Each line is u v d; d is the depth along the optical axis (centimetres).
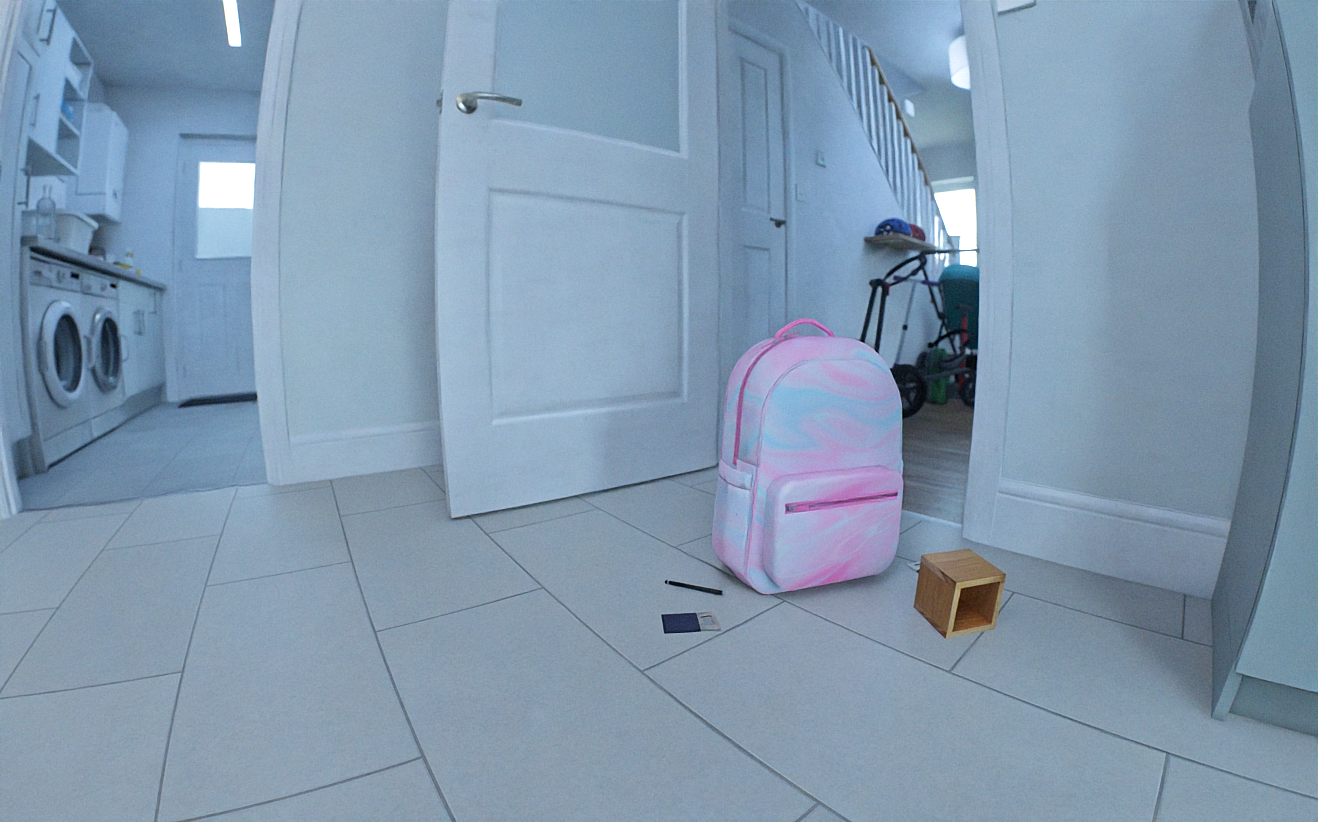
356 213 145.2
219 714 46.3
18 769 26.5
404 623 73.9
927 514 121.1
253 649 60.6
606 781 46.3
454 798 42.1
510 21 113.3
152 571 76.3
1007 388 95.9
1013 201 91.7
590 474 140.6
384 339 155.7
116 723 39.0
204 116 296.5
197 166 306.5
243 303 346.2
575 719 55.9
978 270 341.1
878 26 287.5
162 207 288.4
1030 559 91.5
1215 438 65.6
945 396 293.7
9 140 94.7
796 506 81.0
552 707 57.8
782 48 256.9
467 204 113.2
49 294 132.7
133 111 259.8
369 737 48.7
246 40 248.0
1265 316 52.0
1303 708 32.6
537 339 127.9
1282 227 41.0
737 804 43.2
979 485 101.7
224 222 328.6
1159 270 71.4
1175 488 71.4
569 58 124.4
